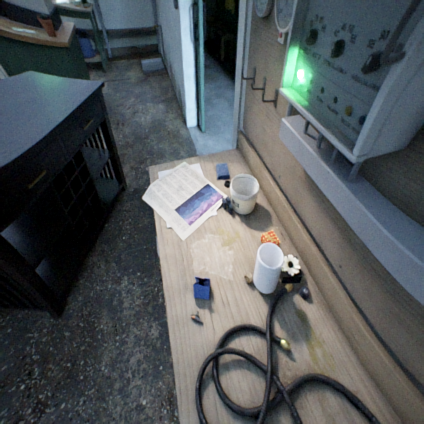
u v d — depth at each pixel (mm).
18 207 1325
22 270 1379
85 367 1498
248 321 765
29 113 1584
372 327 682
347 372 679
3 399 1463
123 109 3753
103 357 1530
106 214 2200
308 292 807
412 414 606
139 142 3145
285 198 1033
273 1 862
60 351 1561
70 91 1833
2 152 1296
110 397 1401
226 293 825
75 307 1738
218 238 976
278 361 693
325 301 805
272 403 616
